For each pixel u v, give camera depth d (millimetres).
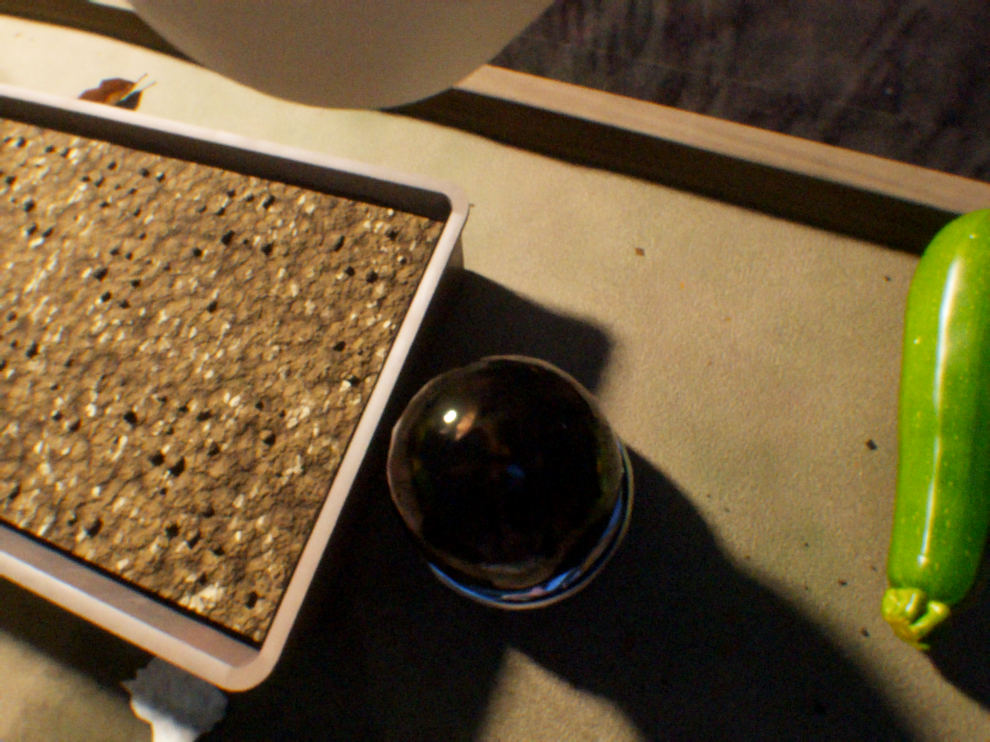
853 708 244
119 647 292
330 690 273
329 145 389
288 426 270
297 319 289
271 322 291
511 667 264
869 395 289
